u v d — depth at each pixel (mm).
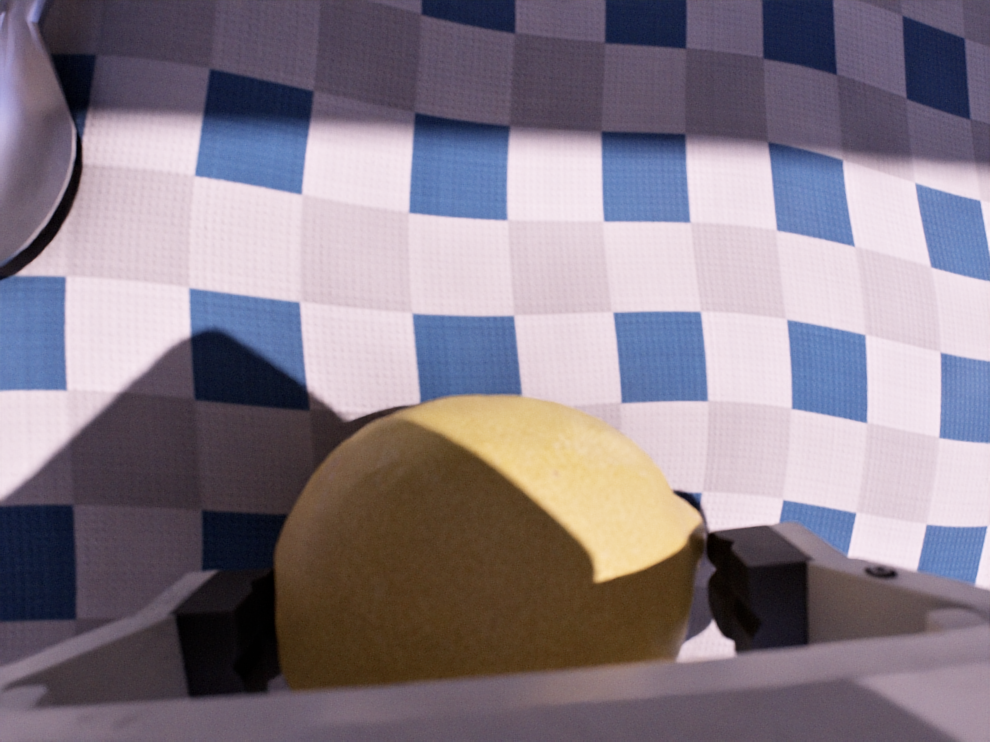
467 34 125
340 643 67
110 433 110
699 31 135
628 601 70
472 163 125
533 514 69
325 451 118
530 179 127
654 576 73
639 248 132
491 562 65
